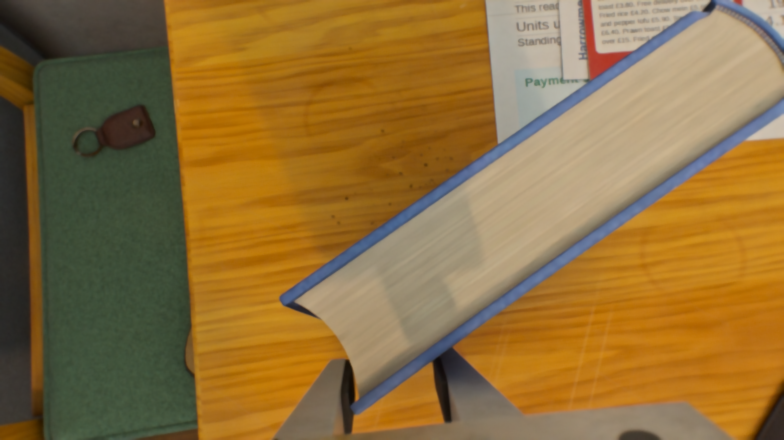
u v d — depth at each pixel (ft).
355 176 1.467
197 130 1.497
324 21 1.541
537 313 1.397
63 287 2.341
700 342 1.378
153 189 2.408
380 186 1.461
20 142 3.031
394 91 1.503
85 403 2.265
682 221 1.427
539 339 1.387
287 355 1.394
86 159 2.432
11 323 2.791
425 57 1.517
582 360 1.376
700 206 1.433
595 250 1.420
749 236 1.418
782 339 1.376
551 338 1.387
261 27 1.542
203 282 1.430
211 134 1.495
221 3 1.556
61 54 3.734
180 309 2.312
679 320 1.387
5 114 2.963
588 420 0.373
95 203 2.400
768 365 1.367
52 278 2.357
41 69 2.527
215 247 1.444
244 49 1.533
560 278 1.410
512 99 1.489
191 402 2.252
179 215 2.383
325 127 1.491
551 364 1.376
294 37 1.536
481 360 1.381
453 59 1.514
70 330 2.308
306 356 1.393
